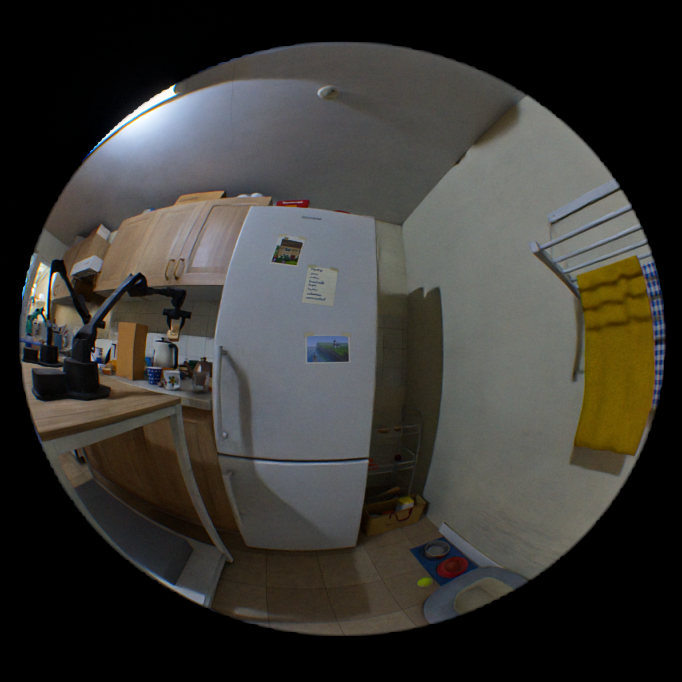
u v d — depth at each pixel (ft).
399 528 2.285
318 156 2.678
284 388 1.947
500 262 2.045
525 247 1.574
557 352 1.254
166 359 2.679
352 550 1.742
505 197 1.615
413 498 2.811
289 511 1.723
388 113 1.437
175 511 1.375
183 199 2.850
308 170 3.090
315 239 2.212
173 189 2.622
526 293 1.684
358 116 1.589
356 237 2.336
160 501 1.334
